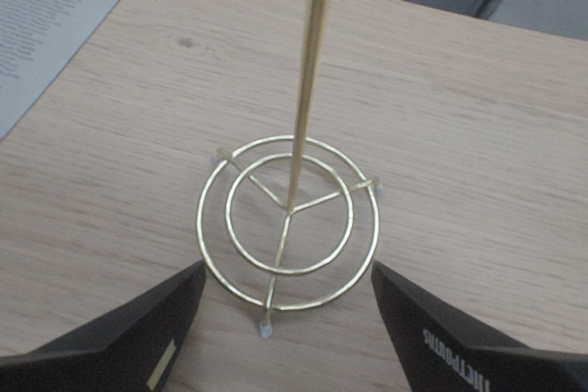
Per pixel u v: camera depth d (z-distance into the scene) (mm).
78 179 141
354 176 152
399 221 145
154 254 131
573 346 129
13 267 125
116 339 68
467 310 131
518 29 203
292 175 79
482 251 142
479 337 71
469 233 145
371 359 121
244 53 178
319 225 141
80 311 120
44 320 118
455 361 71
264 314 103
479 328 74
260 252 134
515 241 145
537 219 150
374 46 188
